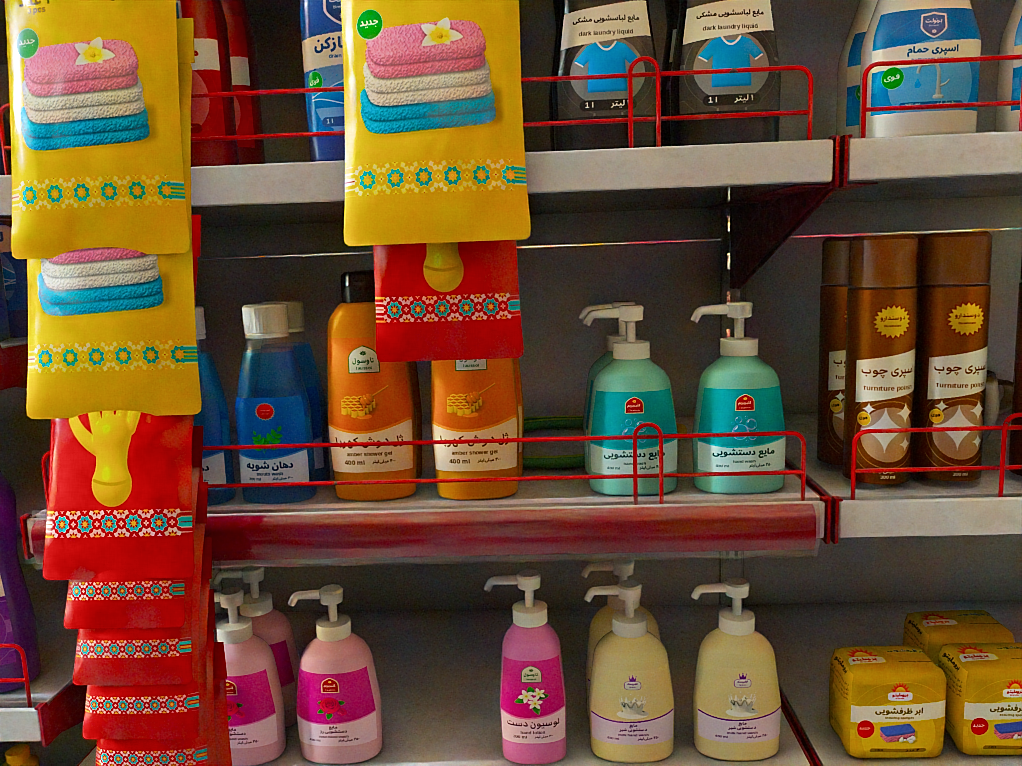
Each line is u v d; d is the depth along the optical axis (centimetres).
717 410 76.4
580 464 88.7
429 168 64.1
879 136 72.3
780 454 77.1
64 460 68.5
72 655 92.1
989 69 105.6
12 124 66.8
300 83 109.7
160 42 65.6
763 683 80.6
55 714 83.1
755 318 111.8
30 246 67.1
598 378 77.9
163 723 70.7
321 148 74.4
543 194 71.7
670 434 75.2
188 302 67.8
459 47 63.4
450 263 69.1
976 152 69.1
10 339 84.0
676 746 84.9
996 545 115.1
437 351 71.4
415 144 63.9
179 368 67.6
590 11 71.7
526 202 64.8
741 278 104.2
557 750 82.6
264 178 72.1
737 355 76.2
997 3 104.4
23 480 120.0
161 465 68.0
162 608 68.5
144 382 67.6
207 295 114.6
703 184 70.5
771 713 81.2
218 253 113.7
